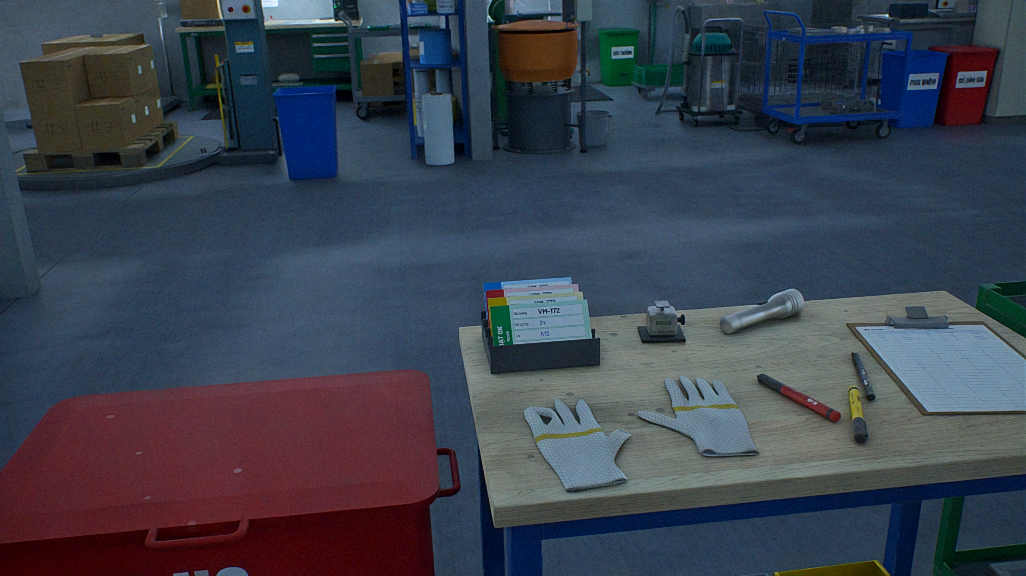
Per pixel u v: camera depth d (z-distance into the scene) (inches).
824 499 43.74
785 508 43.61
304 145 243.88
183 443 50.89
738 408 48.22
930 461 43.02
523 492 41.48
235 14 256.79
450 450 55.51
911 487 44.19
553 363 53.73
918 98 290.86
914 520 68.50
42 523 43.97
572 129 301.57
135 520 44.07
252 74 265.27
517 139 273.95
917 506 68.07
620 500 41.19
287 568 45.93
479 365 54.66
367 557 46.33
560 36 260.18
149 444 50.89
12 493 46.54
